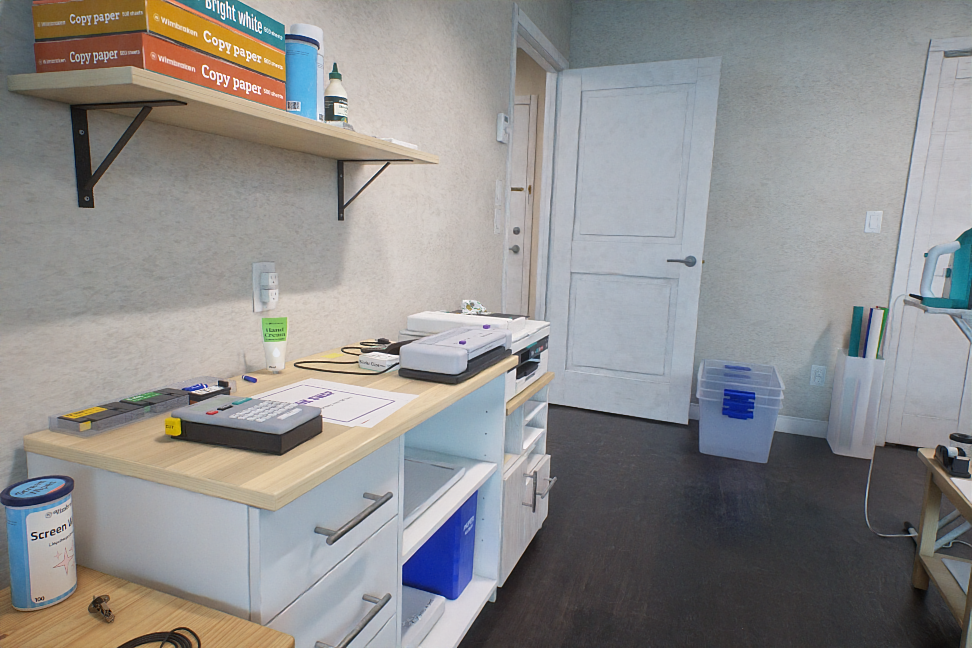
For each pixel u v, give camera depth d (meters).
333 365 1.443
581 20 3.580
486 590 1.672
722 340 3.511
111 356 1.060
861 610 1.820
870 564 2.077
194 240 1.199
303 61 1.124
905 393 3.236
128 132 0.934
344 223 1.657
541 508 2.126
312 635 0.905
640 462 2.904
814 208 3.250
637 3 3.452
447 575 1.613
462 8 2.225
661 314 3.459
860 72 3.099
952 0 2.932
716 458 2.997
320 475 0.836
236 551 0.793
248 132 1.171
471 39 2.321
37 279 0.938
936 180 3.068
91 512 0.895
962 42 2.927
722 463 2.933
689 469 2.842
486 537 1.716
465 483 1.531
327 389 1.228
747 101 3.305
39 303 0.944
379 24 1.734
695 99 3.242
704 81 3.214
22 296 0.921
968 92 2.984
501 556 1.751
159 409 1.040
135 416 0.999
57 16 0.866
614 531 2.225
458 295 2.418
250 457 0.864
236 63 0.961
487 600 1.786
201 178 1.202
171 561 0.843
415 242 2.045
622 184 3.457
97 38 0.841
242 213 1.310
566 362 3.739
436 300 2.235
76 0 0.853
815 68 3.169
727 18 3.291
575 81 3.491
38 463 0.927
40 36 0.883
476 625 1.675
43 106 0.927
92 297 1.019
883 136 3.097
